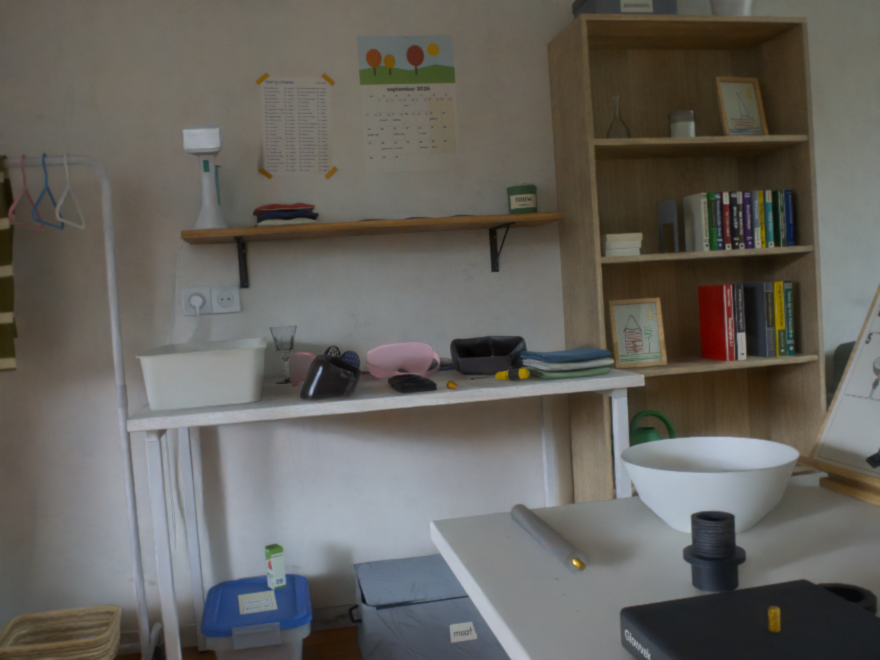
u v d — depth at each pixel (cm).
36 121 238.5
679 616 58.9
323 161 254.2
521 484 269.8
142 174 244.6
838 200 287.8
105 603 247.0
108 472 245.9
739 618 57.8
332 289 256.3
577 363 202.6
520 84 264.9
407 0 257.3
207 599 233.9
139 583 221.0
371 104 256.0
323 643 248.6
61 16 238.6
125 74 242.6
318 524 258.1
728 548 71.2
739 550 72.6
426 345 237.1
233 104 248.7
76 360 243.0
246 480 253.5
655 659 55.6
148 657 221.1
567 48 248.5
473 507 267.1
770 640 53.8
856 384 105.0
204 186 233.8
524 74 265.1
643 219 273.2
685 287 276.8
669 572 76.9
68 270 241.7
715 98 276.5
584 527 93.1
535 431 270.1
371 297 258.6
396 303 260.1
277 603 227.8
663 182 274.0
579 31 238.2
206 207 233.2
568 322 266.1
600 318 241.0
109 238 216.5
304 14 251.6
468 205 263.2
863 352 106.3
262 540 255.1
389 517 262.2
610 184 270.6
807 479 106.8
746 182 279.7
